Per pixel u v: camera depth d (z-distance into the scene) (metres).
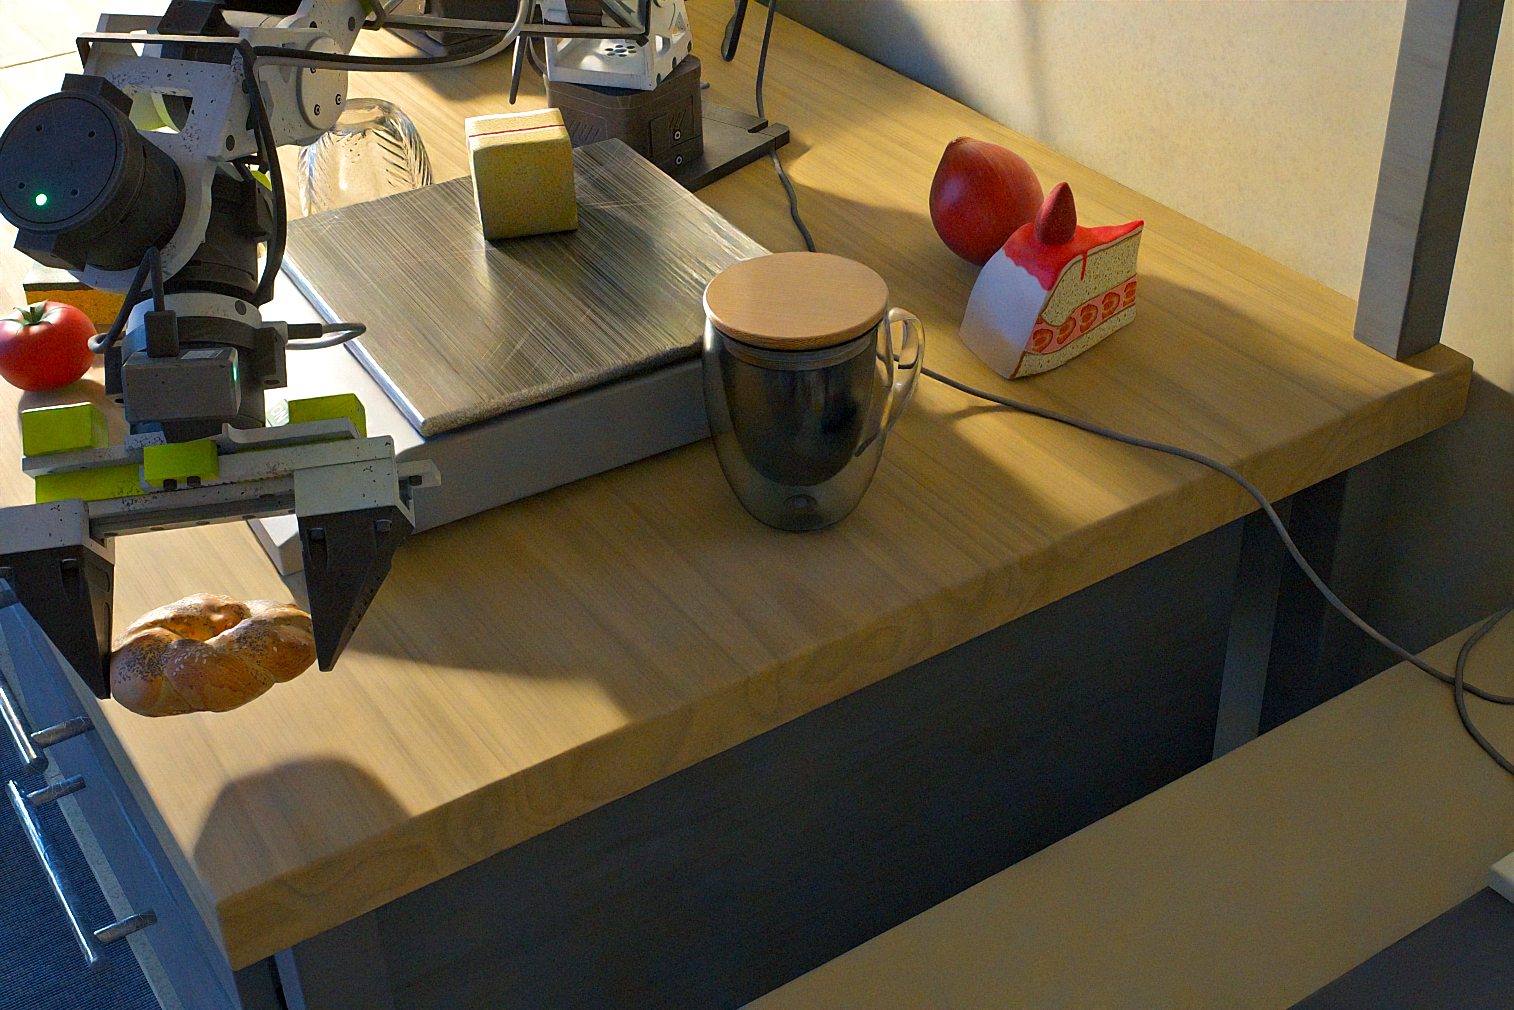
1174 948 0.919
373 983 0.868
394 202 1.142
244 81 0.810
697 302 1.025
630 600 0.931
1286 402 1.062
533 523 0.988
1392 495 1.216
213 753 0.848
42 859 1.154
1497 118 1.055
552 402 0.975
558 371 0.969
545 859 0.961
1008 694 1.110
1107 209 1.270
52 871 1.143
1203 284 1.179
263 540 0.961
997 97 1.426
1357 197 1.159
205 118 0.808
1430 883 0.949
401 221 1.120
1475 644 1.102
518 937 0.977
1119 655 1.154
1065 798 1.193
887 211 1.279
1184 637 1.183
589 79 1.278
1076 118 1.357
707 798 1.007
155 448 0.803
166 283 0.827
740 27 1.466
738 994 1.101
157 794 0.827
